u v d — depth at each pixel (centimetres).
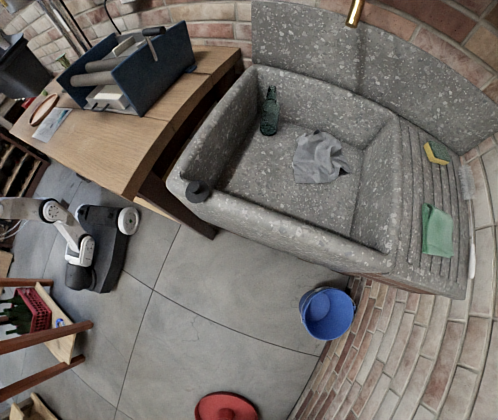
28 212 48.2
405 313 52.0
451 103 31.1
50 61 60.4
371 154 56.0
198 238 119.3
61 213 66.3
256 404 85.1
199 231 89.1
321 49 38.7
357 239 48.5
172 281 110.5
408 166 40.2
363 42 31.4
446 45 21.1
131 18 38.9
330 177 60.8
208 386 88.9
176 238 119.0
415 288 41.5
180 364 93.2
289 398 86.6
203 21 40.5
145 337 97.5
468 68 21.7
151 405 80.0
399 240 34.4
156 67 33.0
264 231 37.8
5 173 93.2
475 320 24.2
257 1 29.9
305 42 38.4
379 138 51.8
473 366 18.8
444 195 37.3
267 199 59.0
